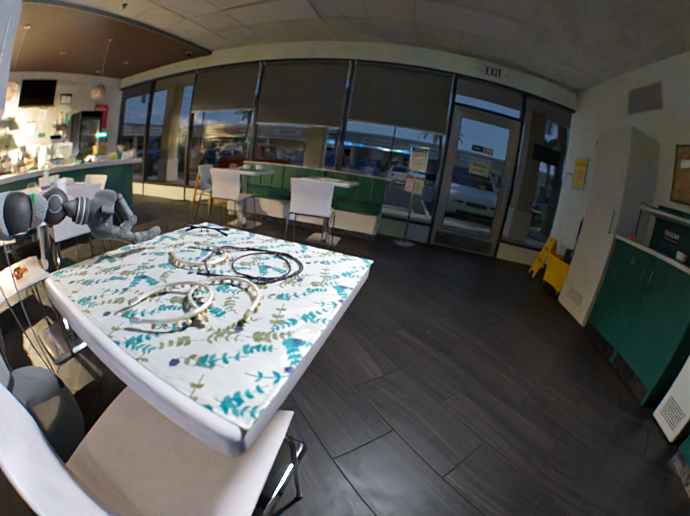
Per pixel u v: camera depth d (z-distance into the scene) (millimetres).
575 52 1947
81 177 2467
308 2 2335
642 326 1231
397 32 2967
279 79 3846
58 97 2821
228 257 604
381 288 2419
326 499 700
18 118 1991
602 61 1796
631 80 1639
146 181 4971
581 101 2851
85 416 653
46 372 581
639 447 698
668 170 1332
